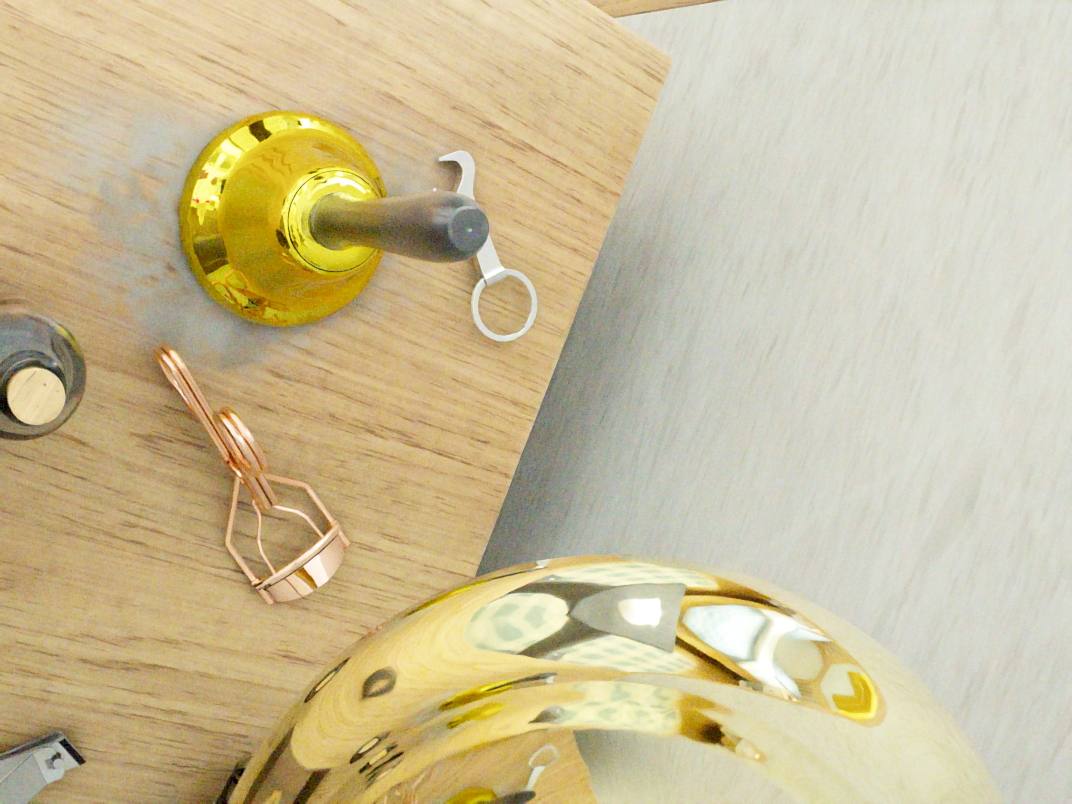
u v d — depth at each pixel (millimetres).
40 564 394
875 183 479
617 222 624
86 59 371
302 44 411
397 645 154
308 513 447
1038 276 399
